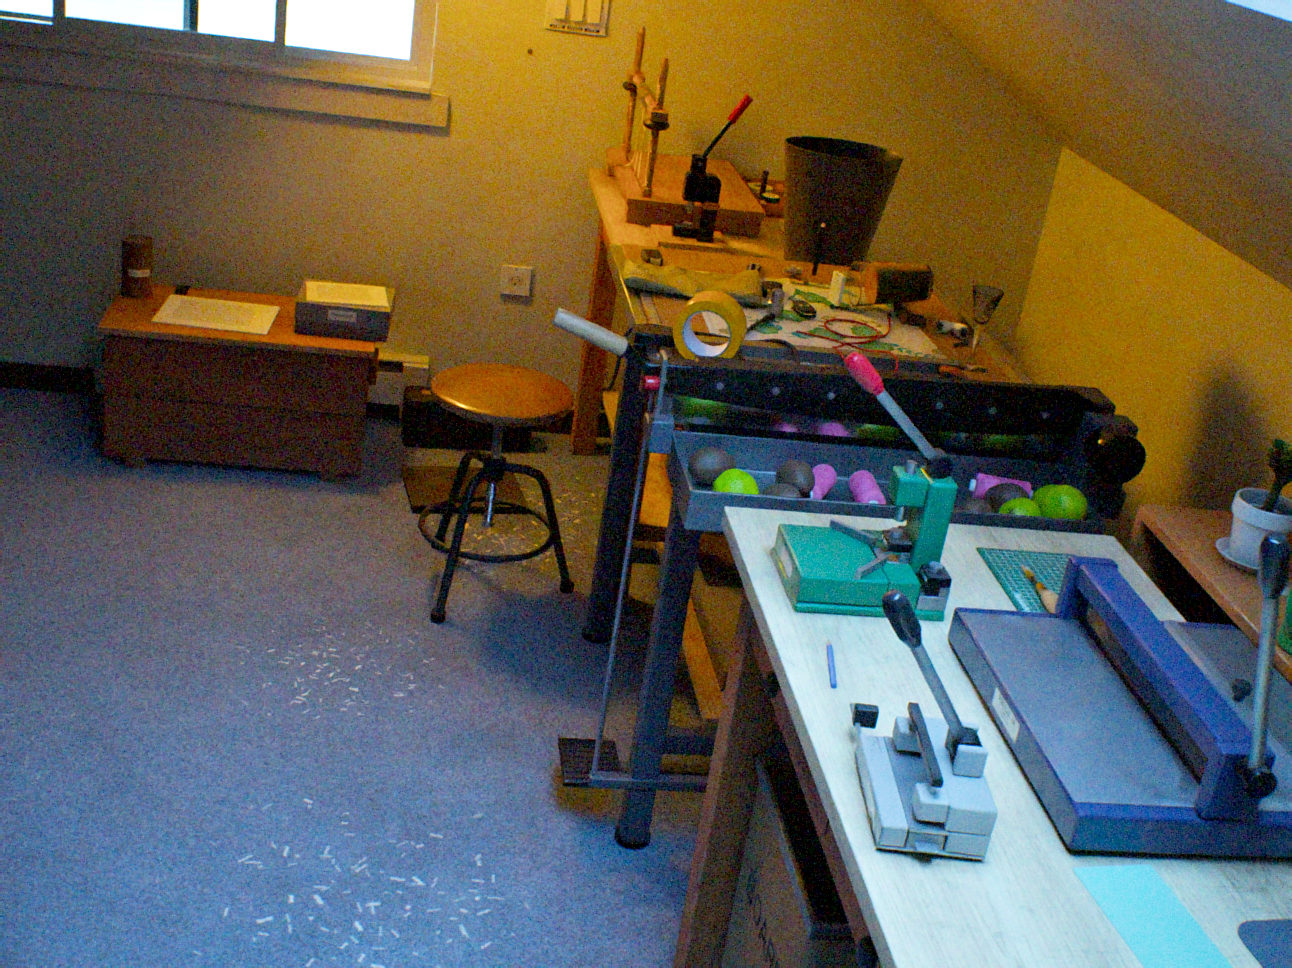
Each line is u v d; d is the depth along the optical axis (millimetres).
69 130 4041
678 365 2401
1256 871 1595
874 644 1919
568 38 4098
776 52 4178
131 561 3520
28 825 2655
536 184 4246
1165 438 3673
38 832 2643
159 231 4175
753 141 4270
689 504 2285
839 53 4200
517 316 4393
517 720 3155
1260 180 2423
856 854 1527
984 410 2494
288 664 3225
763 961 2161
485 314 4380
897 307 3000
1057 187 4396
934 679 1541
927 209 4410
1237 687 1764
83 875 2562
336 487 4014
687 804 2976
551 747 3085
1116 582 1864
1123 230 3973
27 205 4106
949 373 2668
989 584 2118
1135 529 2306
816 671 1839
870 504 2320
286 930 2512
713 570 3217
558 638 3475
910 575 1995
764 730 2270
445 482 4087
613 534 3380
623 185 3797
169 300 3996
